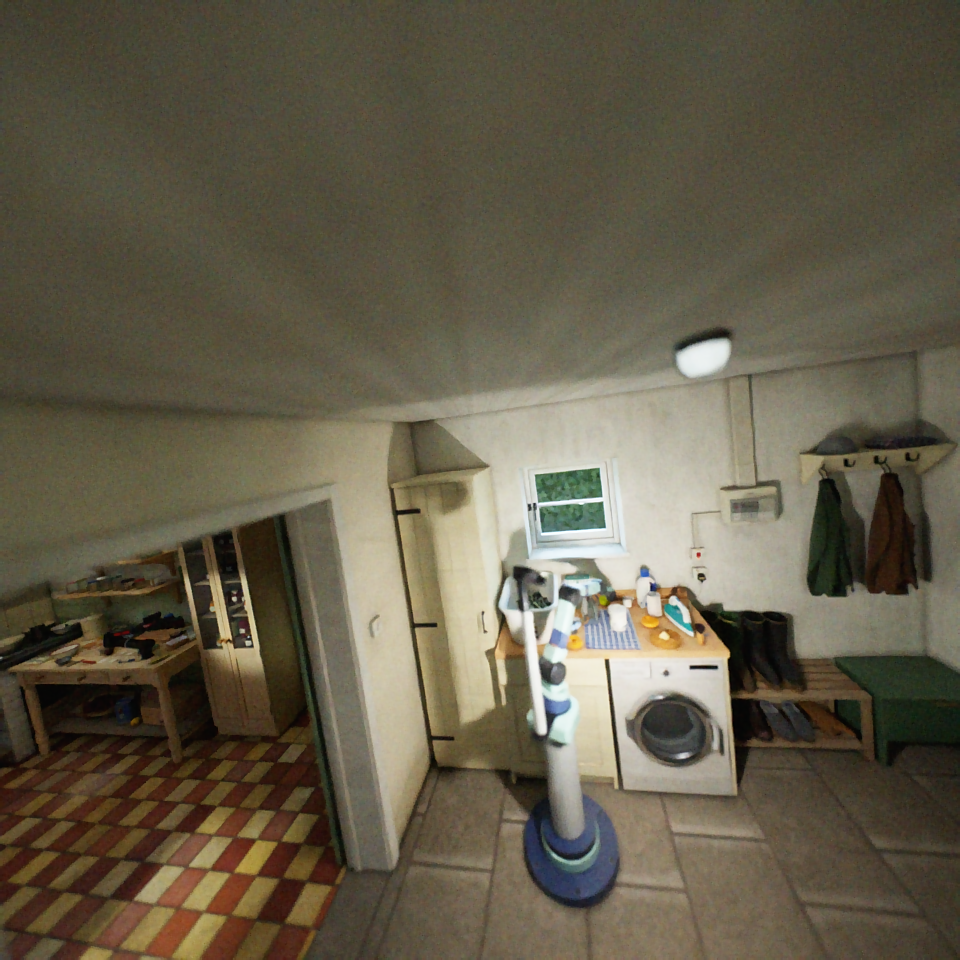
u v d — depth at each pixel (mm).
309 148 228
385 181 264
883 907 1440
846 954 1331
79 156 214
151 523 925
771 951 1361
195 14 155
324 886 1750
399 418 2183
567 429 2446
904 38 205
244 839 2022
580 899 1549
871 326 1103
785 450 2227
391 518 2192
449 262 393
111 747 2870
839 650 2290
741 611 2370
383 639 1949
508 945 1467
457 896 1647
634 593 2461
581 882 1605
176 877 1873
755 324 877
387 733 1885
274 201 270
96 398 785
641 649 1914
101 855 2034
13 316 390
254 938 1589
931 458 2015
